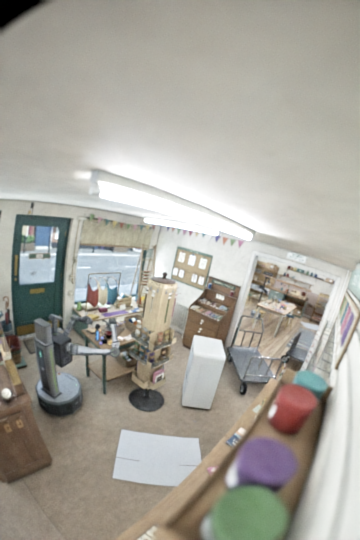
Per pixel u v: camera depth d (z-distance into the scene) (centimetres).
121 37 7.1
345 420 37.2
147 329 231.2
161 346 235.1
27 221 240.5
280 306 638.6
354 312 81.2
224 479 35.3
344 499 17.3
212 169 49.8
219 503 22.5
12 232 216.5
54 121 22.6
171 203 100.4
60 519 84.2
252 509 22.1
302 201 57.2
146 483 155.3
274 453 33.7
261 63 11.1
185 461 193.7
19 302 271.6
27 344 275.8
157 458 187.9
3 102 10.2
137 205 184.3
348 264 228.3
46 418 177.3
